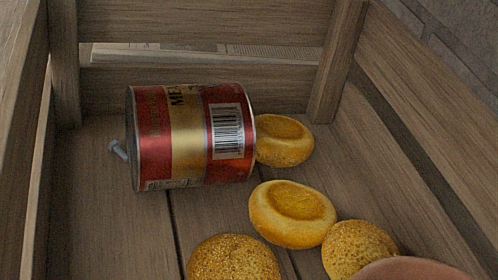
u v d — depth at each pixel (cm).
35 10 36.2
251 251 37.1
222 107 41.9
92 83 50.5
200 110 41.2
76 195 43.5
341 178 50.8
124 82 51.3
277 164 47.9
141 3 46.3
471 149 35.4
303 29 52.1
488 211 33.7
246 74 54.2
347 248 37.3
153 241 40.9
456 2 65.6
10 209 24.5
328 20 52.1
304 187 43.8
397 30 44.3
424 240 41.3
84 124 51.5
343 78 54.2
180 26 48.8
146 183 41.3
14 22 69.4
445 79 38.1
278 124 50.7
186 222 43.1
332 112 57.0
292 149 47.1
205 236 42.2
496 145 32.9
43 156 39.0
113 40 48.0
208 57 58.7
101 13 46.0
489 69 60.1
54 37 43.7
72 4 42.1
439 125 39.1
